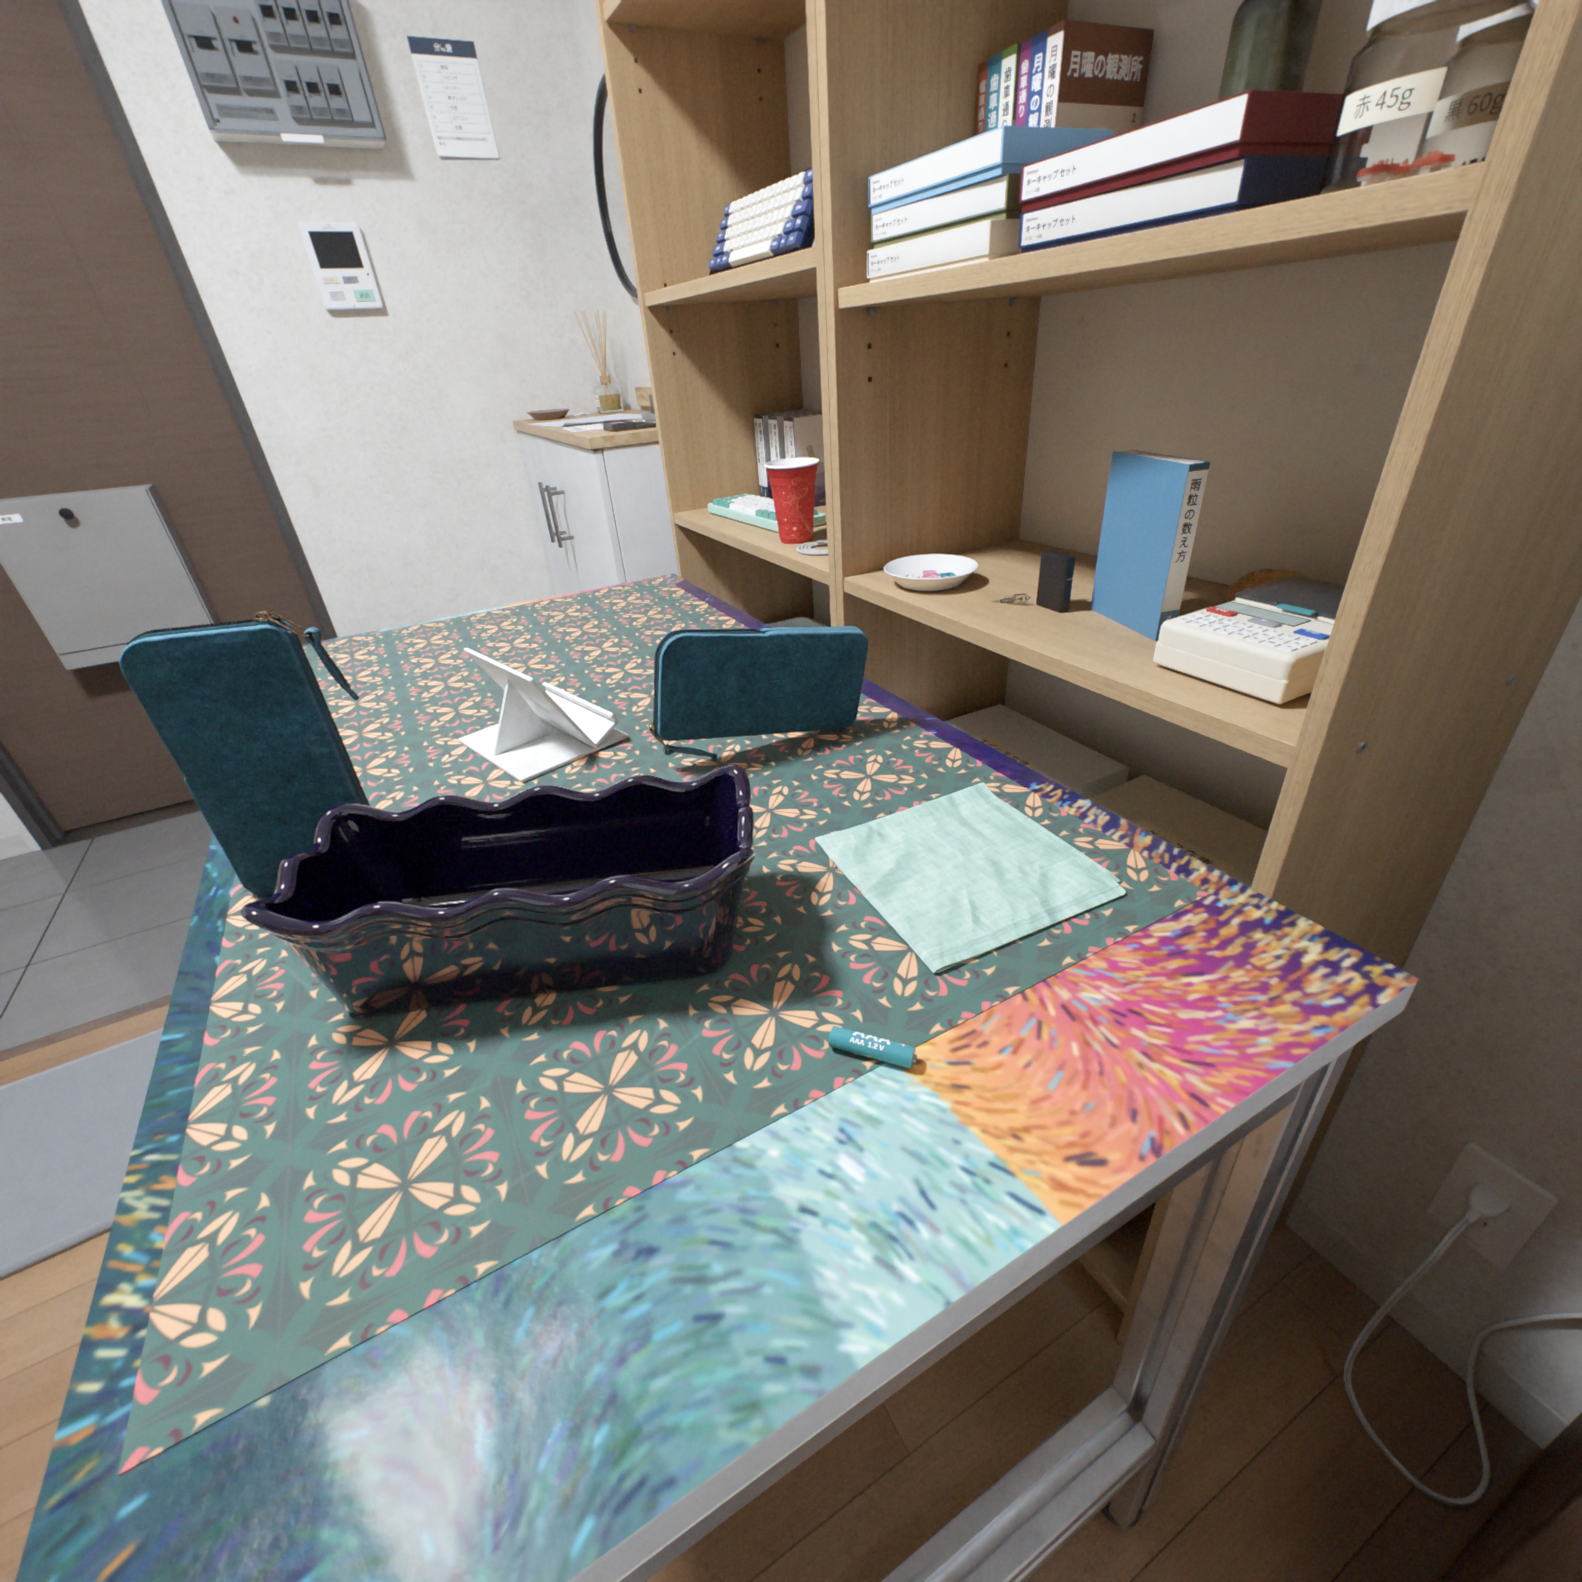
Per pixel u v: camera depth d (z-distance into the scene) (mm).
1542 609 558
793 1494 808
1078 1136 337
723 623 1007
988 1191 318
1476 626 519
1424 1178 827
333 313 1891
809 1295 288
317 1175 346
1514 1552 495
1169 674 618
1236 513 780
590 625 1038
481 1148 351
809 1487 812
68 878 1936
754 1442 252
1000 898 473
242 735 477
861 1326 278
